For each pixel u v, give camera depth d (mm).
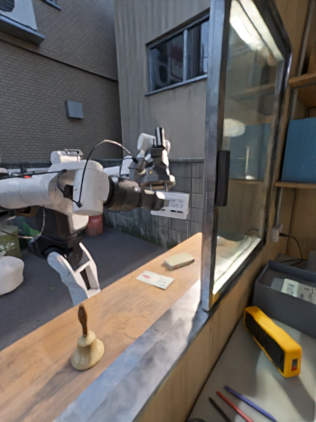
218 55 425
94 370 496
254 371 681
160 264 966
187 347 487
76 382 473
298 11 831
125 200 491
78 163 444
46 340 580
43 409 430
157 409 441
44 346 562
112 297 746
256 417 572
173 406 499
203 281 572
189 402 574
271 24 617
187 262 957
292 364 648
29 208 767
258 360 715
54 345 564
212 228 519
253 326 786
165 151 812
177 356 461
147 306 697
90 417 364
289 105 994
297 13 825
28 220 955
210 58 464
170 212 664
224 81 450
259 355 732
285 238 1698
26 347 563
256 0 508
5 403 445
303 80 897
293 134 986
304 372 681
